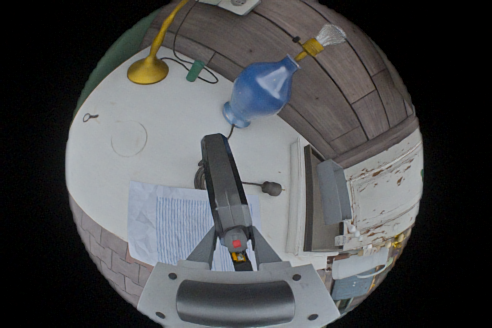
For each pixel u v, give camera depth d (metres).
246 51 0.379
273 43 0.341
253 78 0.274
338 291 1.306
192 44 0.362
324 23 0.223
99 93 0.187
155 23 0.248
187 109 0.333
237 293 0.057
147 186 0.226
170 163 0.268
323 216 0.413
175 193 0.253
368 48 0.213
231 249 0.155
